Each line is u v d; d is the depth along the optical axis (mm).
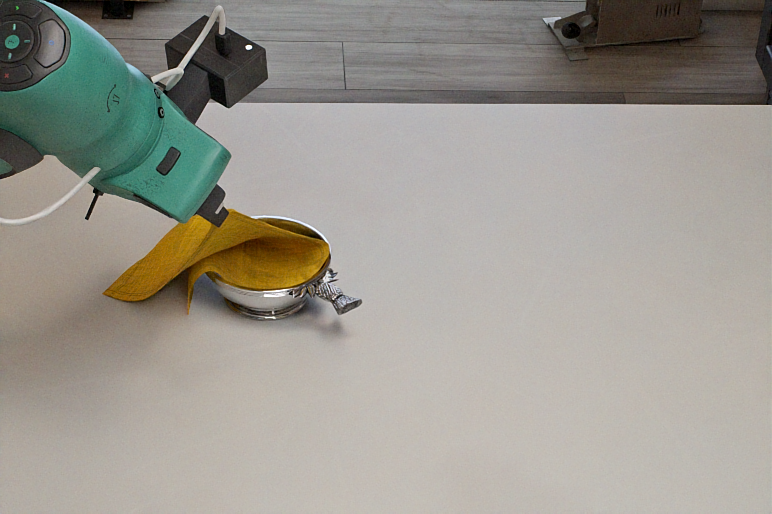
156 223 1750
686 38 3682
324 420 1531
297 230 1679
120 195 1380
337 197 1800
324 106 1937
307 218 1768
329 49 3585
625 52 3625
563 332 1641
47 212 1303
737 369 1610
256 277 1655
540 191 1824
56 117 1270
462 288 1688
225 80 1410
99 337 1607
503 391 1571
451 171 1846
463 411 1548
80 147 1310
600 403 1564
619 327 1651
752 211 1811
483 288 1689
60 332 1610
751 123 1947
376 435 1518
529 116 1938
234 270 1646
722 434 1538
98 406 1533
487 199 1808
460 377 1584
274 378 1572
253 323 1632
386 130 1904
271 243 1667
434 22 3691
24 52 1247
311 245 1642
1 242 1715
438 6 3747
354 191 1809
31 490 1448
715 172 1866
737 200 1826
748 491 1483
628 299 1685
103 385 1555
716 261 1740
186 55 1418
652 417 1552
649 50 3636
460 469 1489
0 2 1169
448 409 1549
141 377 1565
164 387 1556
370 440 1513
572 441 1523
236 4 3716
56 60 1246
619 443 1524
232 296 1611
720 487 1486
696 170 1867
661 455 1514
